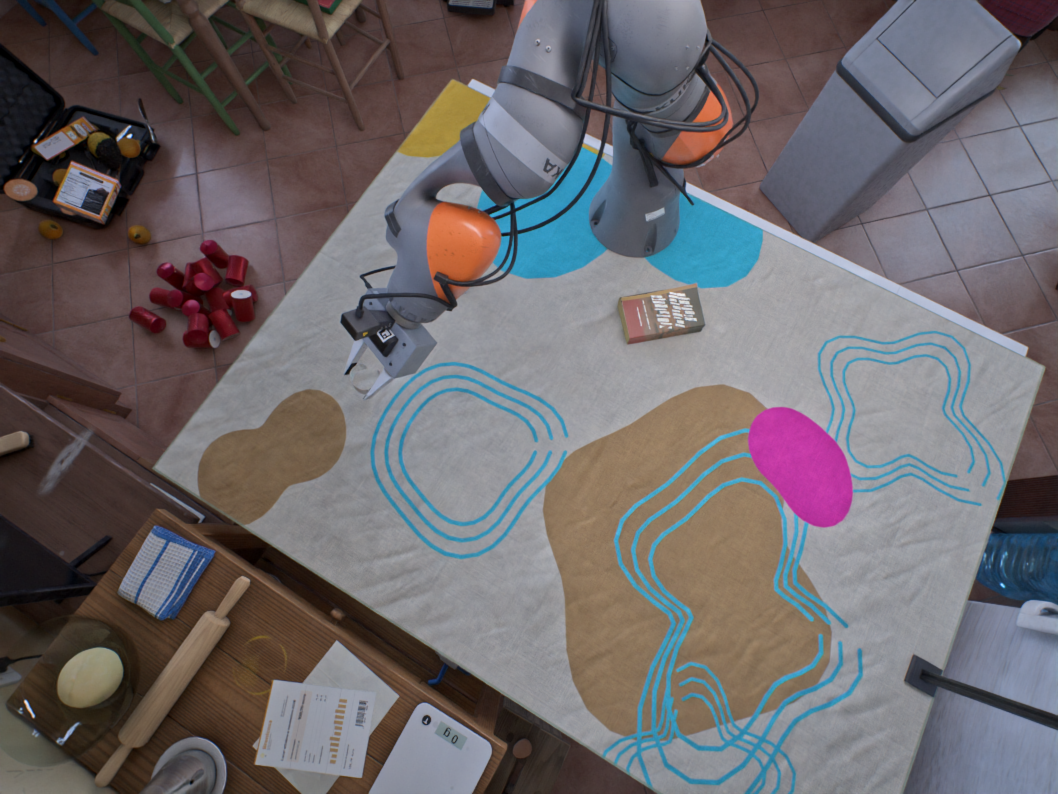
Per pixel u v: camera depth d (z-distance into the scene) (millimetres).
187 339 1987
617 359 1274
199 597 1065
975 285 2156
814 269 1343
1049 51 2478
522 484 1194
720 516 1180
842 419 1242
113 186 2072
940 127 1670
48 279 2115
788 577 1148
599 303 1312
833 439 1229
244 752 995
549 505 1182
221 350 2045
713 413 1242
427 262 756
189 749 985
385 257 1338
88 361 2027
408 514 1173
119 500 1308
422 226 744
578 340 1286
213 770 968
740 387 1259
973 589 1848
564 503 1184
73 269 2127
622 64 639
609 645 1108
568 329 1293
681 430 1230
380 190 1389
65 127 2039
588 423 1232
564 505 1182
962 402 1256
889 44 1559
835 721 1076
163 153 2275
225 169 2258
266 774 986
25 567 1103
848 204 1920
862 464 1214
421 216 748
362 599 1126
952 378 1271
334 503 1178
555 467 1204
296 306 1300
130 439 1664
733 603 1133
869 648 1113
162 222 2188
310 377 1253
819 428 1235
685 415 1240
